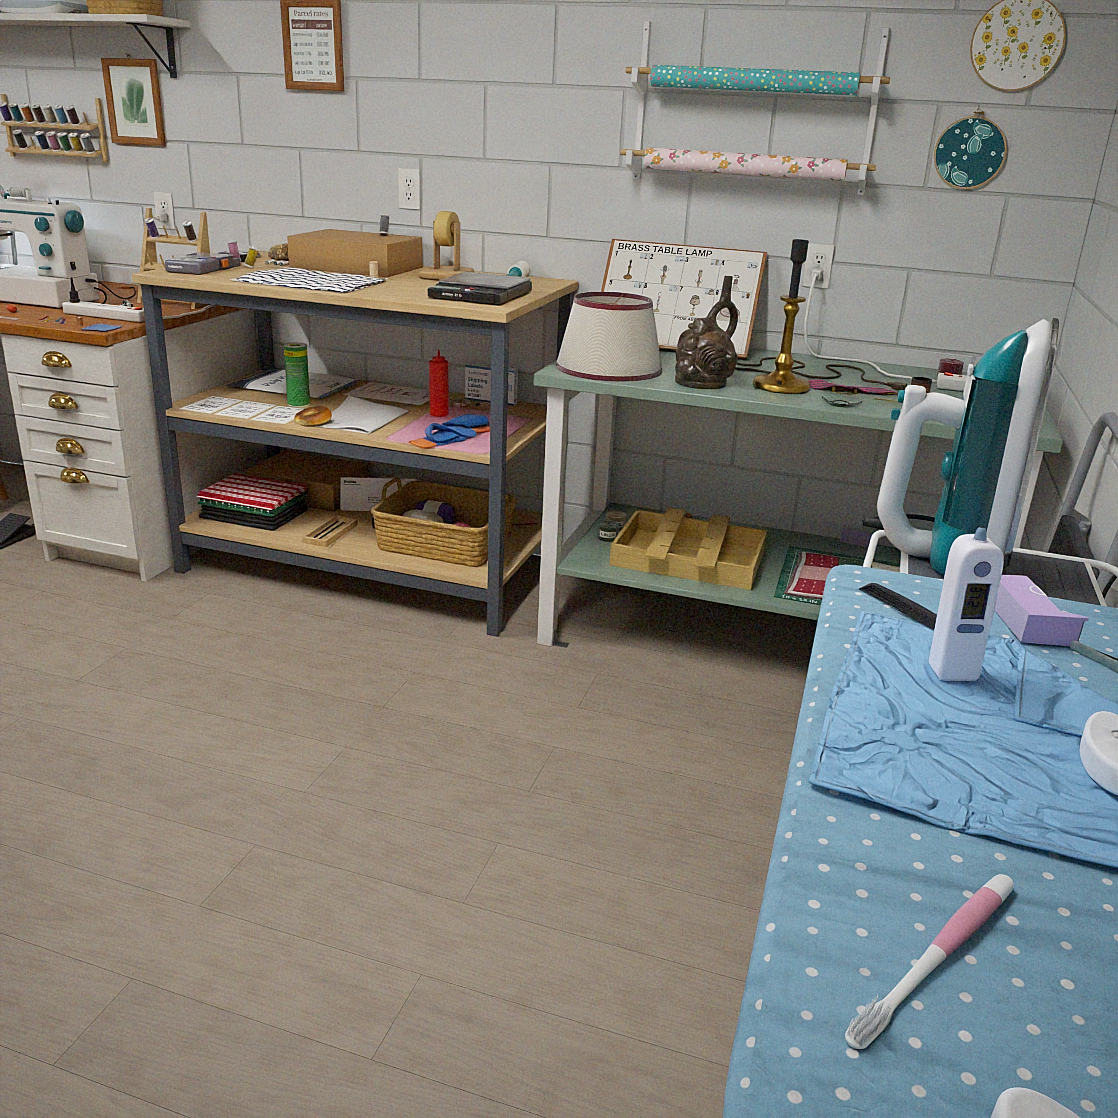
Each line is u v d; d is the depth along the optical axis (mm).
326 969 1692
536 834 2036
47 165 3347
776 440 2923
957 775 743
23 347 2794
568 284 2848
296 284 2611
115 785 2116
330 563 2883
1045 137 2430
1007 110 2433
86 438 2857
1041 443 2136
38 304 2976
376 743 2301
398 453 2674
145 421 2888
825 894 635
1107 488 1849
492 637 2788
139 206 3300
